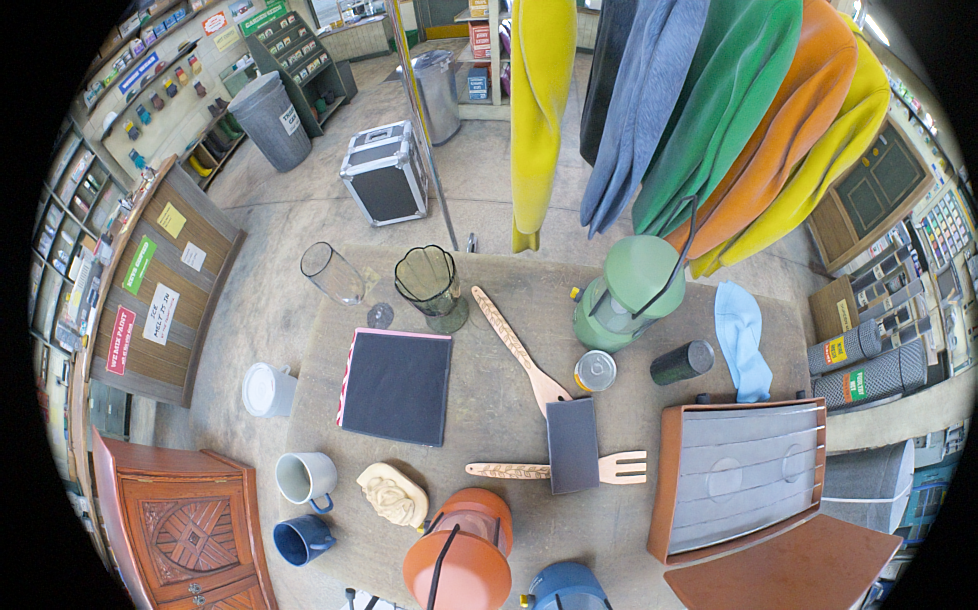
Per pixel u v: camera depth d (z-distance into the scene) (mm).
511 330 484
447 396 450
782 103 232
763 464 332
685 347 356
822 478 273
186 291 1092
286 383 1059
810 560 131
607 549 340
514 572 330
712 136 309
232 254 1482
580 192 1645
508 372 466
